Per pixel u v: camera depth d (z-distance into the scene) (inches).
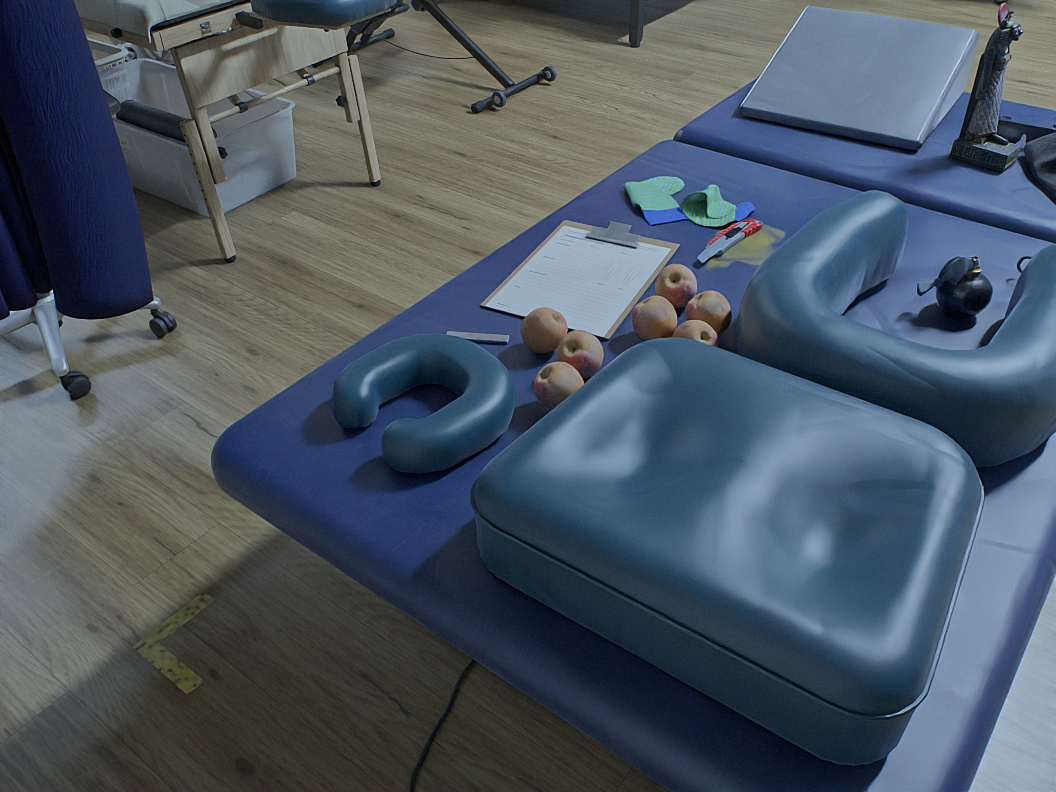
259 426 49.58
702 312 53.25
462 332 55.61
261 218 107.76
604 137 123.65
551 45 153.32
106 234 61.88
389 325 56.89
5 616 63.21
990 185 69.63
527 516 37.13
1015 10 162.42
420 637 61.10
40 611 63.48
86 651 60.81
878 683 30.75
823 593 34.52
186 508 70.93
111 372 84.84
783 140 76.87
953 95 79.15
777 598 33.36
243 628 61.98
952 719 35.17
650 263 61.35
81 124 57.98
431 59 149.26
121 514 70.58
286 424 49.65
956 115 80.02
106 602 63.97
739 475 38.39
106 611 63.36
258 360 85.80
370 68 146.59
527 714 56.47
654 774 35.50
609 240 63.70
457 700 57.34
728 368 43.76
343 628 61.80
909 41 80.55
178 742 55.52
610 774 53.33
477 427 46.15
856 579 35.14
